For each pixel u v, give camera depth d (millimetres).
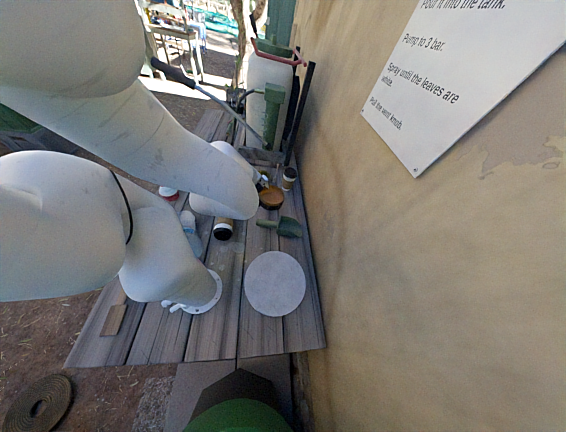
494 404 131
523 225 126
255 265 434
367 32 354
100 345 328
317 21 723
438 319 185
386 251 274
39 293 104
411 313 220
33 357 697
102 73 66
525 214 125
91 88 67
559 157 110
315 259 583
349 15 438
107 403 677
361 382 301
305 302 486
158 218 227
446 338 175
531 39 118
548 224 113
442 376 174
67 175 134
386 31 295
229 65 4613
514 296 128
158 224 221
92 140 114
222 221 522
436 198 199
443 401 169
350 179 397
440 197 194
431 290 197
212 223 577
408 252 233
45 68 52
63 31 51
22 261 89
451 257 178
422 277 210
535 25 116
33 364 684
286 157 808
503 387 127
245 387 545
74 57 56
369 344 292
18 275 89
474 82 156
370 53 341
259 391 556
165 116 147
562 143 109
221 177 200
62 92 61
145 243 195
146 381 751
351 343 344
